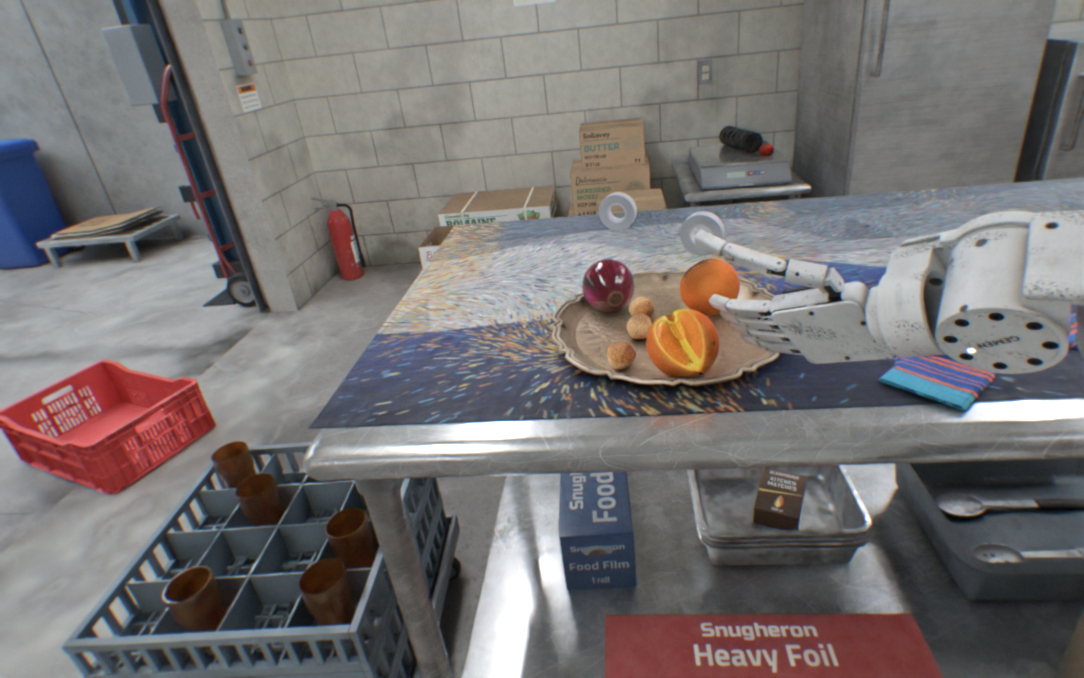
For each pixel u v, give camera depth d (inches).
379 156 134.54
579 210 120.96
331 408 27.59
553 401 26.33
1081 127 88.92
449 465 24.27
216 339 117.78
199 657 38.71
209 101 108.18
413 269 141.91
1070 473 51.52
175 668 39.22
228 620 39.90
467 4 119.56
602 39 120.76
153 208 178.44
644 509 53.63
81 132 175.67
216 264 147.85
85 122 174.25
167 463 83.03
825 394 24.84
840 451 22.66
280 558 46.66
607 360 28.86
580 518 45.81
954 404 23.11
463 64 124.65
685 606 44.59
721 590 45.50
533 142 130.85
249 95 114.02
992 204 43.00
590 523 45.27
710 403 25.07
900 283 18.50
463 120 129.75
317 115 131.39
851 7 89.93
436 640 32.22
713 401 25.17
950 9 83.27
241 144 111.33
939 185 94.02
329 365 103.70
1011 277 16.05
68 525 73.67
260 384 100.16
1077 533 46.75
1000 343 16.59
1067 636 39.84
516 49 122.67
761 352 28.02
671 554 48.94
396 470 24.55
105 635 58.85
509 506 55.61
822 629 36.96
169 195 182.67
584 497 47.77
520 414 25.70
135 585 43.13
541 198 124.17
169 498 76.34
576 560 45.44
